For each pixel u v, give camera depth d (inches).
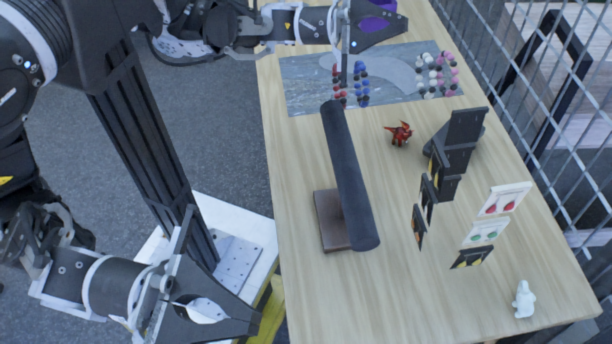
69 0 16.47
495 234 22.67
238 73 86.37
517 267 27.67
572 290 26.47
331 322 26.18
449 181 27.22
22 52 15.61
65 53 17.55
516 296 25.58
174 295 14.61
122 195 69.49
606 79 40.05
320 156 34.08
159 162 27.22
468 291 26.89
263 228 43.07
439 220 30.11
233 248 41.43
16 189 21.15
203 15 27.35
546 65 41.53
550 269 27.43
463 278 27.44
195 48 28.96
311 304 26.93
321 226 29.55
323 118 28.13
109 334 55.78
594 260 31.68
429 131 35.14
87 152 75.56
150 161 26.32
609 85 39.53
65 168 73.57
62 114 81.95
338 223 29.62
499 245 28.70
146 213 67.18
